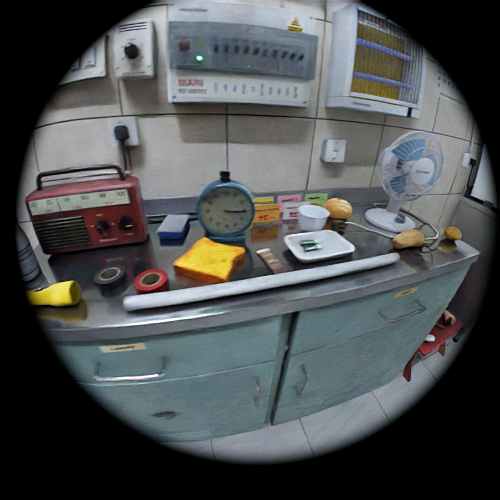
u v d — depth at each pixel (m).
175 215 0.631
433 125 0.825
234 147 0.679
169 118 0.596
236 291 0.387
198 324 0.360
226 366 0.459
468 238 1.048
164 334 0.366
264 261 0.495
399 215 0.653
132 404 0.462
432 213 1.075
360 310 0.488
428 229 0.673
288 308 0.399
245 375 0.498
